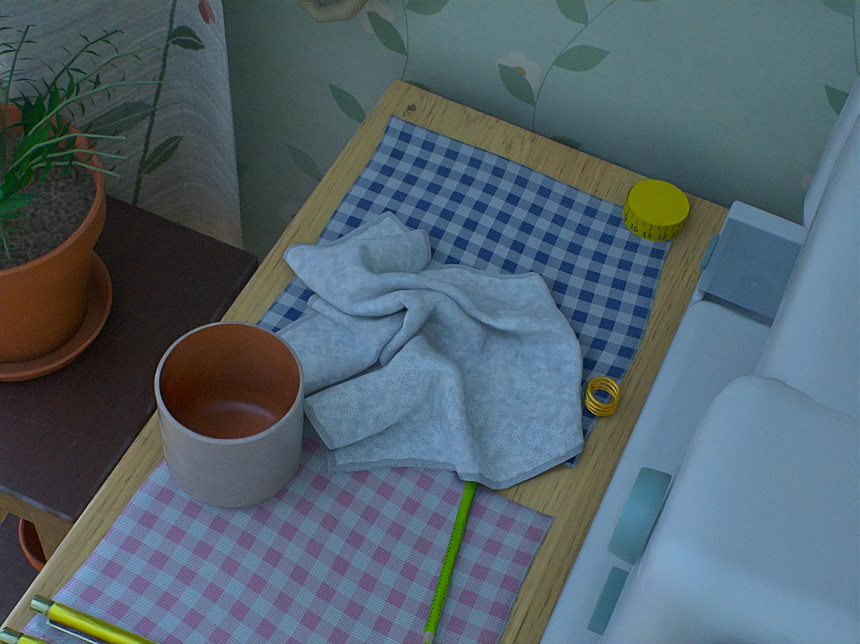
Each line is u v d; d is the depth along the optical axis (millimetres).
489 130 950
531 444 789
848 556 465
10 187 803
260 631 712
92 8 907
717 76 874
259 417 789
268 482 733
